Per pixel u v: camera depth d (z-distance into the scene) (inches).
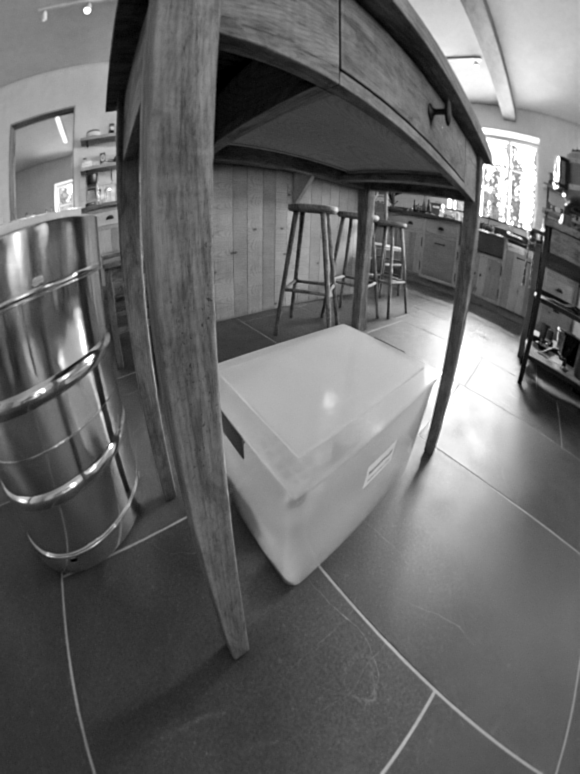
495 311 115.79
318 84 7.83
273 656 15.72
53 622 13.23
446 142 14.03
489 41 44.71
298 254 67.99
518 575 17.39
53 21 32.17
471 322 91.89
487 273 113.67
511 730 7.36
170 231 5.78
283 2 5.17
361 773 8.92
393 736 10.49
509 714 8.41
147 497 26.41
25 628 11.41
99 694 10.69
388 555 22.24
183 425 7.69
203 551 9.85
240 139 17.82
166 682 13.09
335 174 28.24
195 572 20.61
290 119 13.96
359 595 19.45
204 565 10.31
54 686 9.37
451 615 16.61
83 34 49.05
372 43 7.71
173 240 5.91
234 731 11.31
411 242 148.84
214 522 9.74
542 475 27.13
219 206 63.23
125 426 23.24
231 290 73.47
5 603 11.83
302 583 20.53
